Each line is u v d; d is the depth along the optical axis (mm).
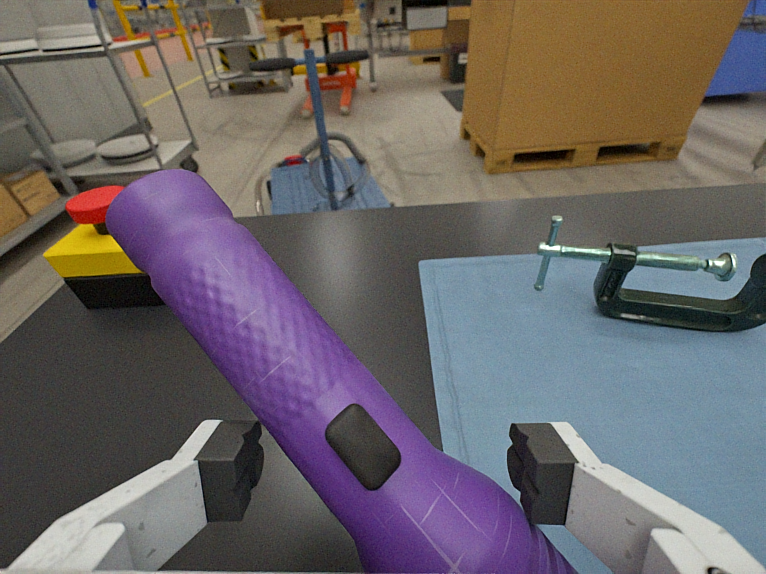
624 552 71
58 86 2544
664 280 262
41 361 240
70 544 59
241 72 4704
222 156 2806
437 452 92
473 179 2168
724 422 177
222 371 89
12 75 2139
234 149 2926
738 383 193
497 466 168
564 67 1865
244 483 87
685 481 158
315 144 1143
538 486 81
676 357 204
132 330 258
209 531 155
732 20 1768
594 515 76
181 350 239
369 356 225
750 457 164
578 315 240
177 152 2249
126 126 3226
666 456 167
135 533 70
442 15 3945
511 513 83
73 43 1742
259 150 2865
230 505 84
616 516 72
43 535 61
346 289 279
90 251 245
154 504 72
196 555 149
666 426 178
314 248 328
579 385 199
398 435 85
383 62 6226
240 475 84
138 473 177
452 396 198
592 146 2131
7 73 2188
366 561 81
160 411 204
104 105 2976
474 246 314
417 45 5577
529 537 81
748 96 3181
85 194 259
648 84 1937
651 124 2074
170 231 88
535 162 2258
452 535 75
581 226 328
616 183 2005
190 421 197
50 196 1937
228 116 3834
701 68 1899
